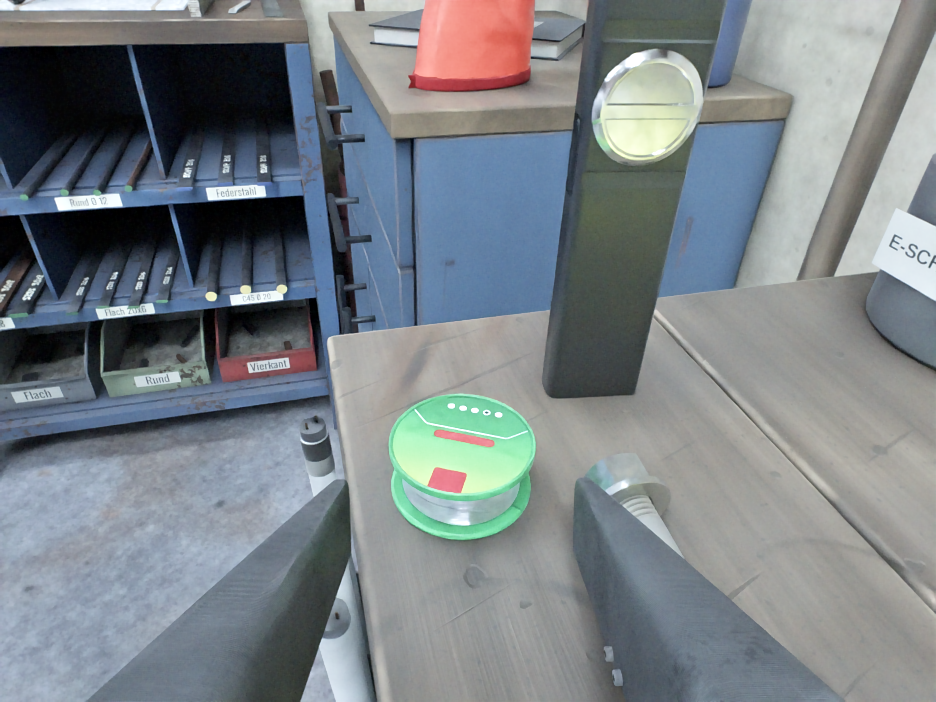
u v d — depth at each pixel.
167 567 1.181
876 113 0.420
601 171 0.182
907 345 0.259
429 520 0.182
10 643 1.053
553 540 0.179
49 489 1.329
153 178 1.124
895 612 0.163
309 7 1.463
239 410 1.553
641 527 0.120
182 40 0.976
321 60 1.532
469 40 0.520
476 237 0.561
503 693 0.144
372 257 0.794
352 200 0.871
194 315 1.625
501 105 0.503
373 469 0.200
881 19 0.478
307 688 1.005
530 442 0.186
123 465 1.391
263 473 1.383
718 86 0.576
